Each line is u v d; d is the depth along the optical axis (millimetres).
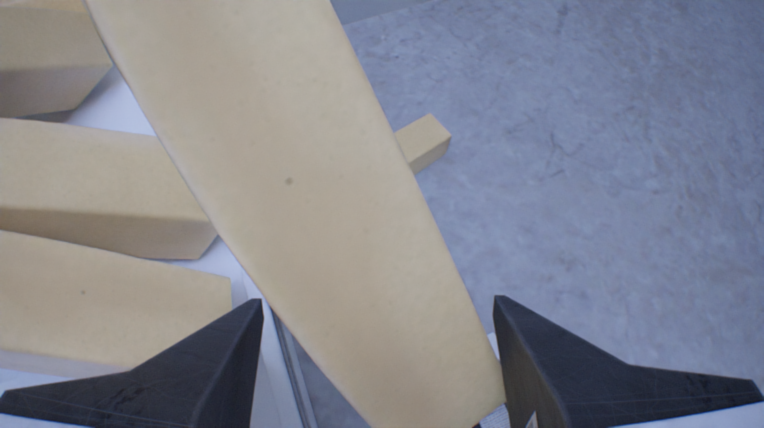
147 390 89
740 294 455
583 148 523
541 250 471
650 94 561
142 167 169
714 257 472
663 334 437
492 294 451
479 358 122
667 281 460
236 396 108
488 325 439
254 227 90
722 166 522
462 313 114
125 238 171
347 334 105
